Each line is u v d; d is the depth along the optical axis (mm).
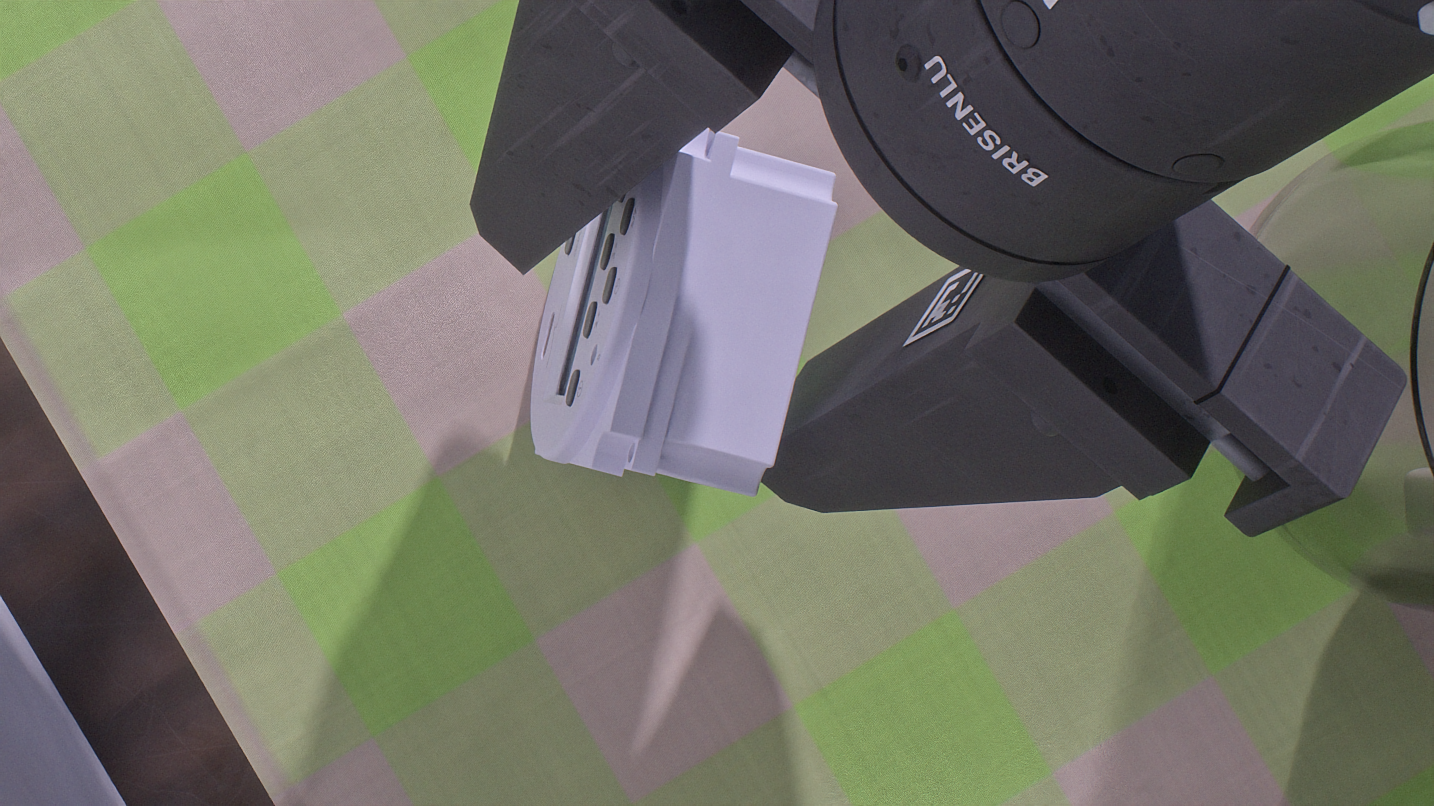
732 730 530
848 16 403
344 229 534
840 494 485
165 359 533
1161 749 530
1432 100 536
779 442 484
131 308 533
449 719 530
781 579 531
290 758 529
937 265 534
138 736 1323
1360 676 531
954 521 532
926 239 404
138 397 533
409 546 531
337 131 535
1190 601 532
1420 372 436
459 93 536
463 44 536
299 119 535
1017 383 429
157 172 535
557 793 529
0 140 535
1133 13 353
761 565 532
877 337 479
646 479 532
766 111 536
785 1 412
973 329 436
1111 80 362
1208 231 425
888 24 393
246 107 535
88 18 536
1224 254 424
